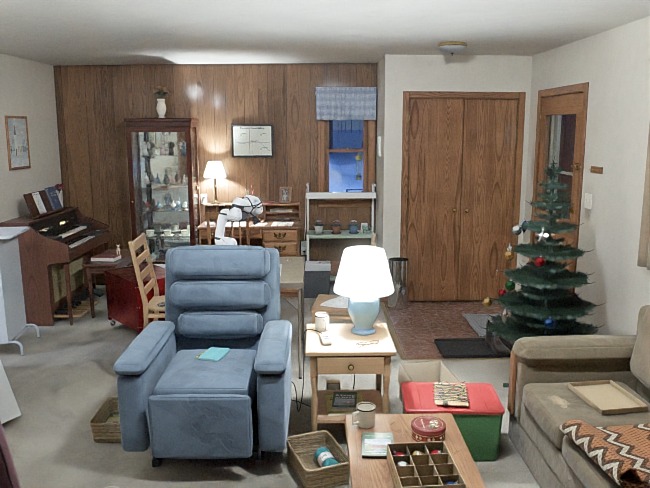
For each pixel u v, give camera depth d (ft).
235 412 9.514
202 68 21.123
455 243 19.879
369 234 21.372
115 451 10.732
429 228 19.770
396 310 19.279
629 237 12.969
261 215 21.904
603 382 10.005
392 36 15.106
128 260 19.463
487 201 19.642
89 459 10.452
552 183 12.532
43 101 20.257
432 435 8.220
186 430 9.540
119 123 21.414
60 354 15.431
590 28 13.625
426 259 19.960
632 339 10.496
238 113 21.434
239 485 9.719
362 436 8.394
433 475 7.315
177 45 16.522
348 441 8.356
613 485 7.190
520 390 10.536
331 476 9.589
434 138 19.236
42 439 11.115
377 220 21.583
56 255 17.266
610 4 10.984
